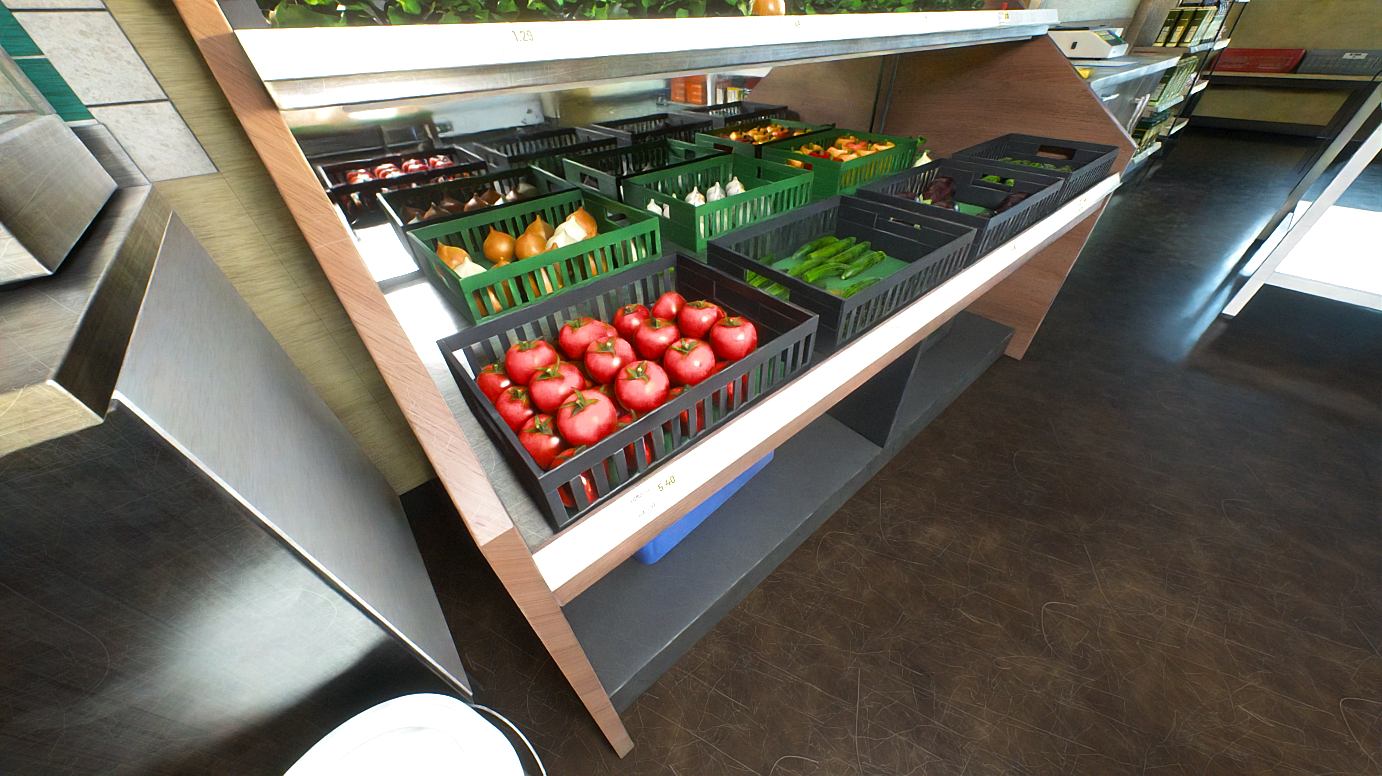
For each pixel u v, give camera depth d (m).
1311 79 4.095
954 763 0.806
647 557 0.968
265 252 0.785
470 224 0.927
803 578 1.080
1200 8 2.929
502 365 0.592
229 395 0.521
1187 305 2.022
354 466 0.901
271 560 0.453
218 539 0.412
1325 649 0.933
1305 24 4.273
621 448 0.434
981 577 1.071
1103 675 0.907
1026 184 1.077
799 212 0.907
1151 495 1.239
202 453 0.401
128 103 0.621
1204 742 0.820
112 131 0.620
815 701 0.885
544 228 0.978
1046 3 2.212
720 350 0.585
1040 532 1.160
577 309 0.670
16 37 0.543
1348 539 1.123
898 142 1.419
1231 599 1.017
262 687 0.514
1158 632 0.967
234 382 0.555
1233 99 4.778
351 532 0.668
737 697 0.893
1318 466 1.302
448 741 0.562
